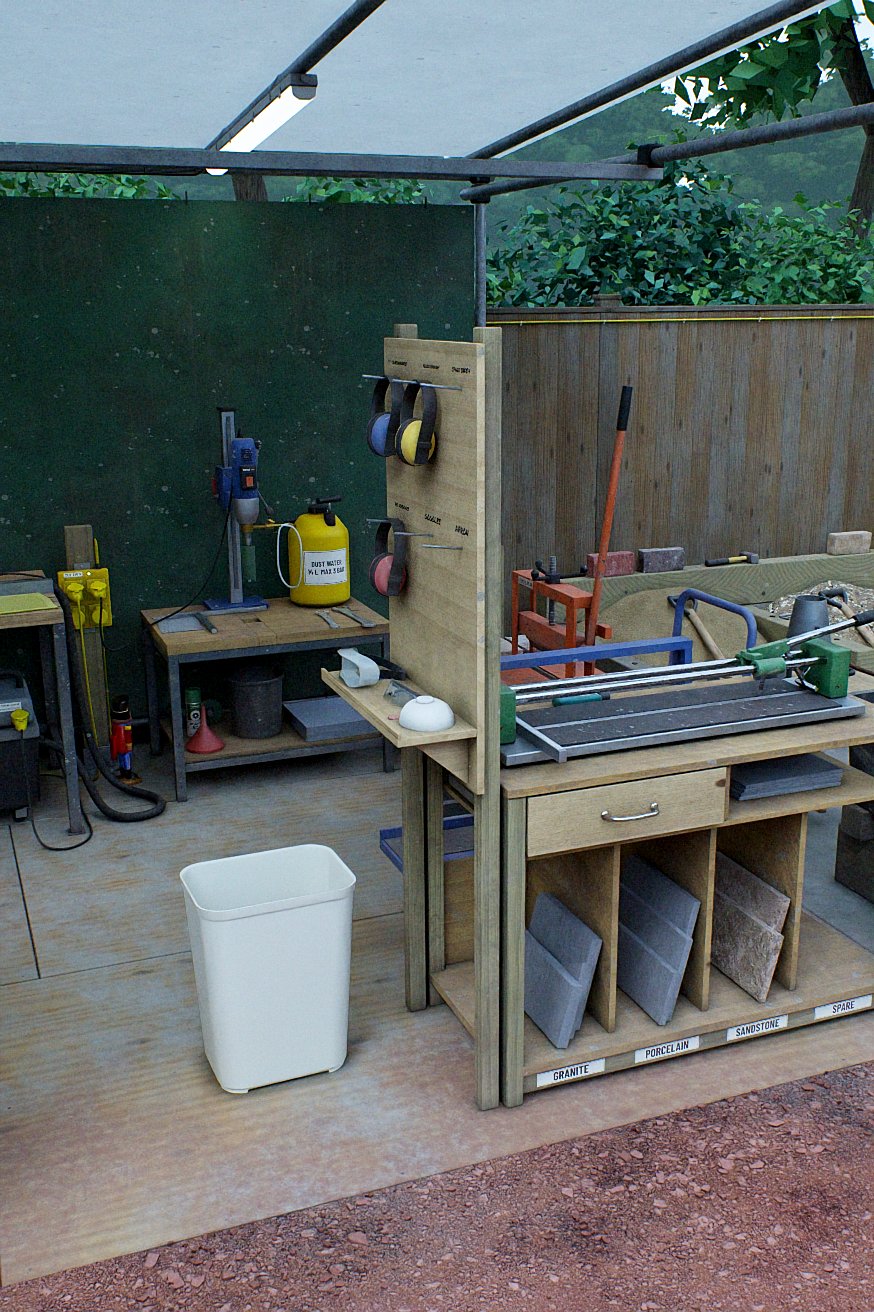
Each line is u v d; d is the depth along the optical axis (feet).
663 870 11.146
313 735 16.960
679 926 10.735
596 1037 10.437
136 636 16.725
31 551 17.126
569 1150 9.602
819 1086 10.356
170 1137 9.771
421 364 9.410
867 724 10.742
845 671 10.986
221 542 16.743
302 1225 8.846
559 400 19.736
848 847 13.712
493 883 9.580
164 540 17.730
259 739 17.062
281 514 18.251
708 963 10.699
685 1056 10.758
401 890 13.840
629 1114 9.997
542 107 15.325
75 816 15.348
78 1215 8.942
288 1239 8.714
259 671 17.545
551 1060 10.127
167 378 17.218
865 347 21.521
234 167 12.095
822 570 21.185
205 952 9.958
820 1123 9.877
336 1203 9.059
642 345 20.022
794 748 10.231
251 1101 10.203
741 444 21.092
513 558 20.082
